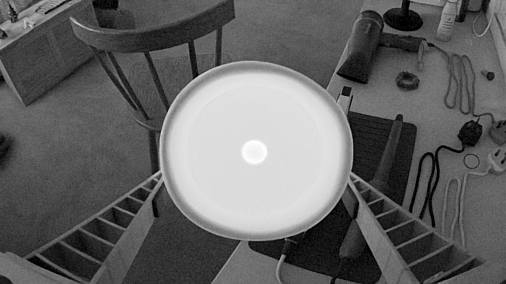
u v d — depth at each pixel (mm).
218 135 140
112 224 72
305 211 104
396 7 989
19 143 1283
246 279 305
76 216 959
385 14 928
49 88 1752
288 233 94
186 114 124
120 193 1119
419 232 70
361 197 96
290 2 2740
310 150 137
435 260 53
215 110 145
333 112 114
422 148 487
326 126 127
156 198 96
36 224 858
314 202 106
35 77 1650
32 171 1131
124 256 62
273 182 130
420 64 683
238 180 131
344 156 105
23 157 1199
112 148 1363
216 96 147
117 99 1708
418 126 538
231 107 146
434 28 853
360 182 110
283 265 324
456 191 381
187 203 98
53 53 1781
